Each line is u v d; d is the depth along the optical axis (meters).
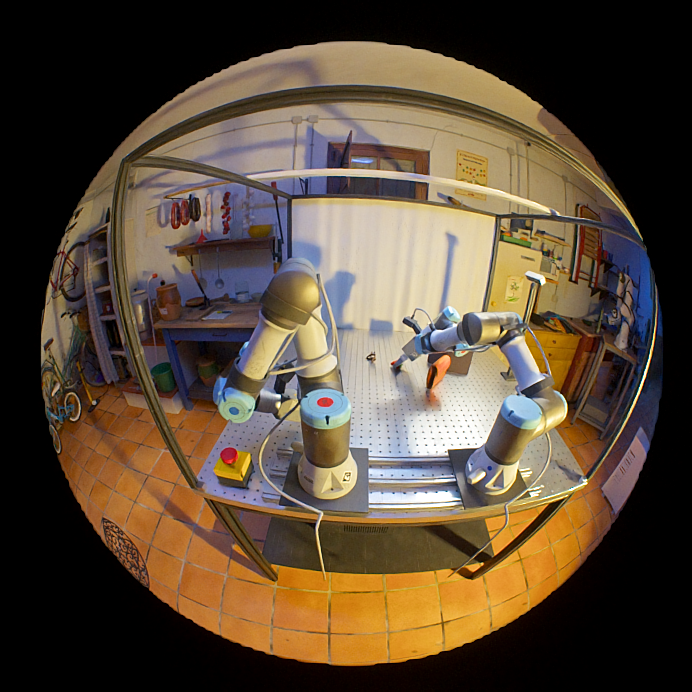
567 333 1.794
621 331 1.394
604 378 1.944
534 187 1.630
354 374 0.972
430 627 0.632
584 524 0.909
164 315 1.576
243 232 1.865
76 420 1.426
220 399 0.389
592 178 0.164
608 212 1.475
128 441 1.503
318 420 0.406
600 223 0.404
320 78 0.934
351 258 1.217
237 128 1.418
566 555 0.754
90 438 1.362
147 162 0.231
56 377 1.213
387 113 1.427
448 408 0.800
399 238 1.164
